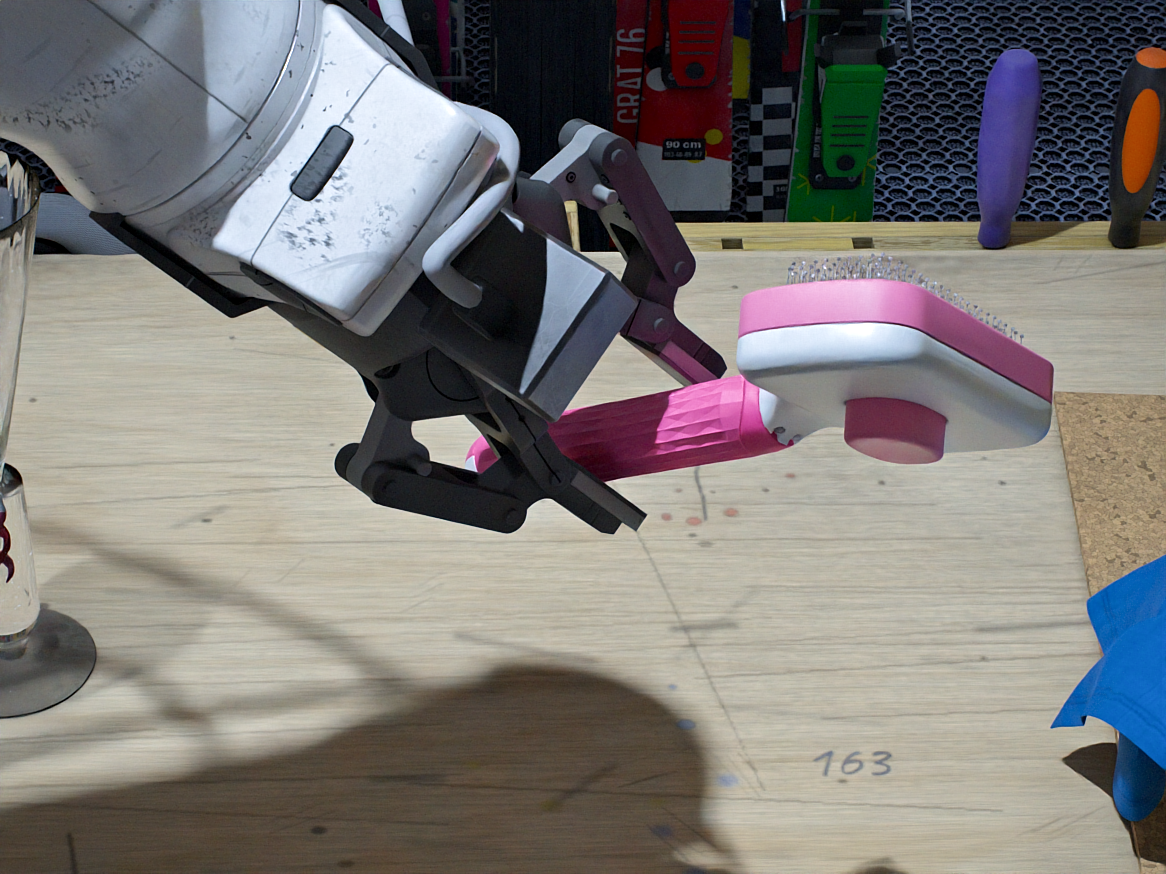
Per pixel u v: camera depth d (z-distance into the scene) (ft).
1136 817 3.423
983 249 4.696
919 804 3.571
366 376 2.638
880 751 3.650
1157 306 4.520
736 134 10.341
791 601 3.895
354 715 3.685
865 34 7.158
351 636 3.814
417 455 2.695
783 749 3.649
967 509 4.074
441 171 2.275
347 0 2.413
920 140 10.343
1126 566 3.952
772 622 3.857
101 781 3.573
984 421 2.704
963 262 4.615
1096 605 3.685
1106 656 3.454
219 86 2.298
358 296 2.274
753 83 9.099
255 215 2.330
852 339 2.538
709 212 7.611
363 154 2.300
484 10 11.089
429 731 3.663
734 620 3.859
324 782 3.580
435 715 3.688
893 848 3.506
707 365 2.866
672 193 7.576
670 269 2.771
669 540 4.000
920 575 3.948
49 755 3.610
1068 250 4.652
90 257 4.569
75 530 3.989
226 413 4.226
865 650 3.814
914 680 3.766
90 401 4.244
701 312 4.477
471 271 2.411
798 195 7.577
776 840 3.513
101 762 3.601
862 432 2.652
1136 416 4.247
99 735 3.643
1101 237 4.738
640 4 8.863
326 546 3.972
